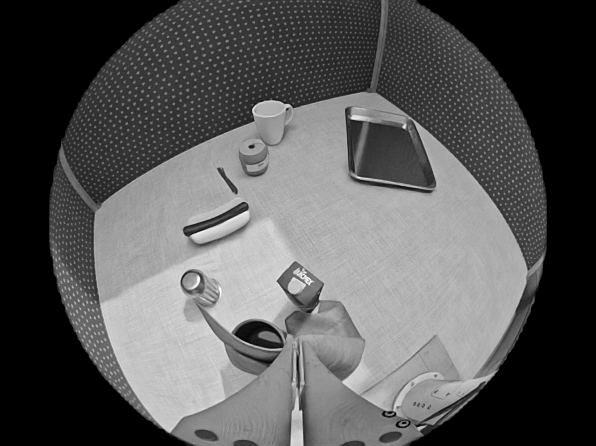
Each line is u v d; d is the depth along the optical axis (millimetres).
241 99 575
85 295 306
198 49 378
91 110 285
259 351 91
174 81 415
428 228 470
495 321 332
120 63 251
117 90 316
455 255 433
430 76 509
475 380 140
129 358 309
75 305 232
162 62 348
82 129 297
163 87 409
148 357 322
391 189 525
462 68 369
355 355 227
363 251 446
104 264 421
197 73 436
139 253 442
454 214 489
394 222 479
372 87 758
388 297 397
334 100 731
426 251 442
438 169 566
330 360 151
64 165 287
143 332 350
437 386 219
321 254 445
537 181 265
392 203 504
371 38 556
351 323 370
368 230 470
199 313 383
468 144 522
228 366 333
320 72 619
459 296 384
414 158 583
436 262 428
